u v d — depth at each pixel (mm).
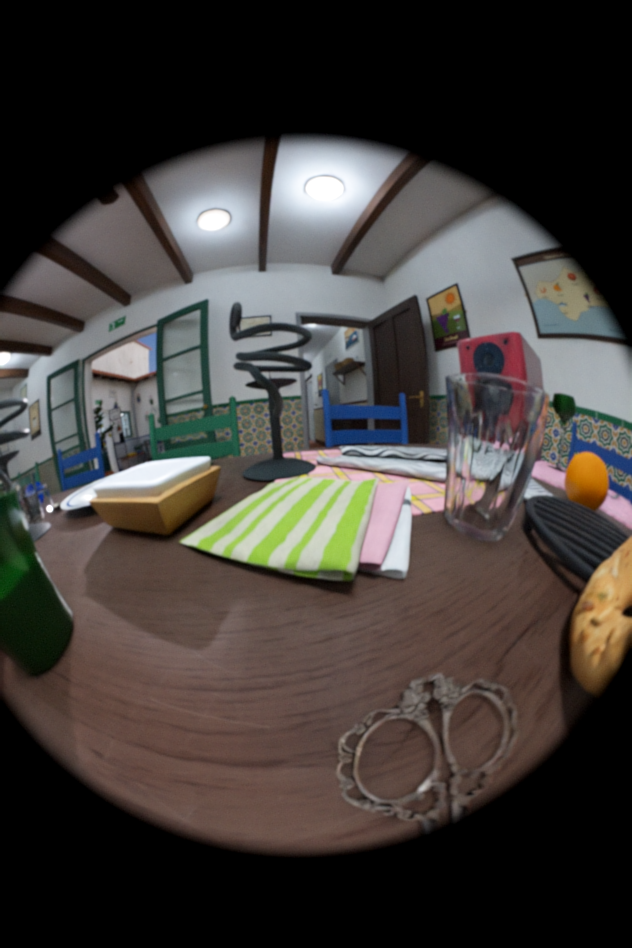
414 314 1200
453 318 1021
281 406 254
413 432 1751
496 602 62
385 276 1529
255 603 88
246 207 455
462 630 57
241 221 630
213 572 108
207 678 50
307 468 285
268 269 1442
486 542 105
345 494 160
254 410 2092
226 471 341
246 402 2038
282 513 143
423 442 1634
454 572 89
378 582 94
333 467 303
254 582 101
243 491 237
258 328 191
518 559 81
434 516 149
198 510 186
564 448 493
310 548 100
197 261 1072
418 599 79
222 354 1808
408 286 1300
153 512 128
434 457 308
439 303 1068
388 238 820
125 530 155
